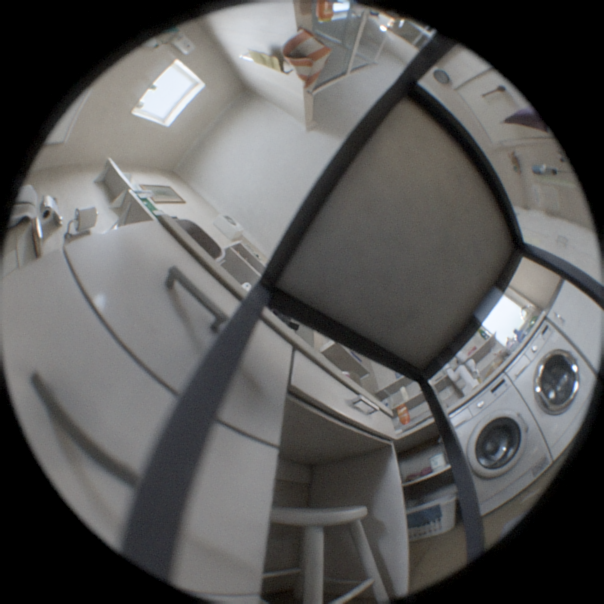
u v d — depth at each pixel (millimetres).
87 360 68
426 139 136
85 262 92
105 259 122
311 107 840
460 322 286
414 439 976
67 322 57
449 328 295
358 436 377
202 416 78
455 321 286
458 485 101
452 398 1167
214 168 1396
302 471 527
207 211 1410
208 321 232
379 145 159
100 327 94
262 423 191
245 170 1430
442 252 224
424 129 127
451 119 85
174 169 1305
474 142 92
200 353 190
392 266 247
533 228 517
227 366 117
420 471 875
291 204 1612
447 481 595
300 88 556
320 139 1238
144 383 112
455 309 272
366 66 402
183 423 68
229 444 140
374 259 244
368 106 940
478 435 469
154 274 190
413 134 137
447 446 182
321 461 535
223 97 787
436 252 226
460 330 297
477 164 122
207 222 1285
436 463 590
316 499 417
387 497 283
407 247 230
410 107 109
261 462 147
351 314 292
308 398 305
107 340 96
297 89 581
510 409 375
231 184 1504
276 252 222
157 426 97
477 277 234
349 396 409
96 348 82
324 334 280
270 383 251
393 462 380
